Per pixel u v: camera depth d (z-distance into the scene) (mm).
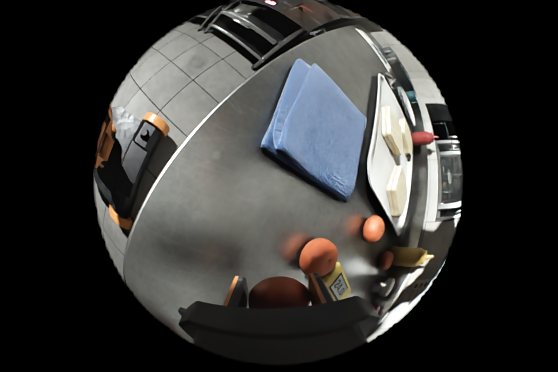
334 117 242
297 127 197
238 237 178
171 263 134
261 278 189
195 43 908
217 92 1058
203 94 1003
